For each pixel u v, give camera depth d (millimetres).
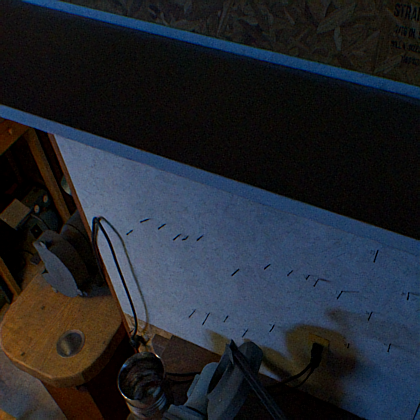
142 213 1250
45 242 1646
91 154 1178
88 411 2045
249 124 703
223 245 1192
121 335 1861
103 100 744
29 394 2754
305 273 1127
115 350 1853
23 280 3231
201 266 1295
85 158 1199
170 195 1151
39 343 1795
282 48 778
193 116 717
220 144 677
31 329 1831
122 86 766
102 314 1866
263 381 1534
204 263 1279
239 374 1101
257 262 1178
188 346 1613
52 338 1807
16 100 748
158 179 1131
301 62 780
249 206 1058
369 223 584
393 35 691
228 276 1271
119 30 872
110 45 842
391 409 1359
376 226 582
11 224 3498
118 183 1209
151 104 736
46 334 1817
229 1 764
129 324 1744
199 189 1092
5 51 835
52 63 810
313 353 1278
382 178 631
